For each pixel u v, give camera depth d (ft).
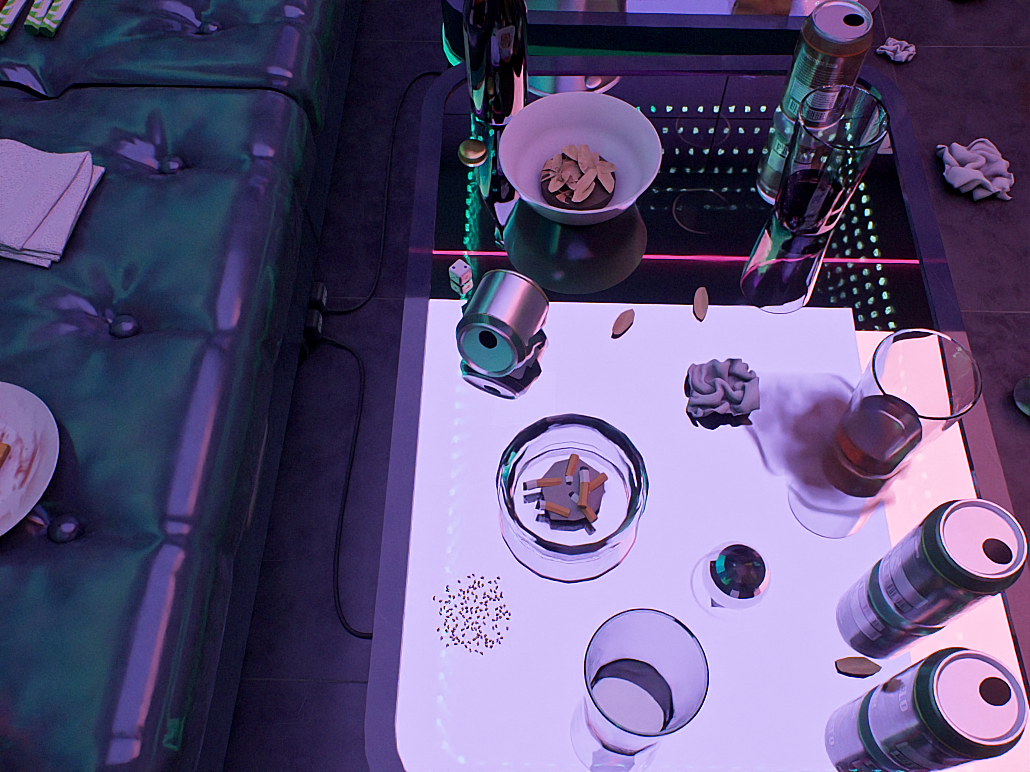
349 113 5.440
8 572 2.659
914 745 1.907
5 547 2.712
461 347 2.547
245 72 3.638
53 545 2.750
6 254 3.185
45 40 3.732
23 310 3.097
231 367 3.016
